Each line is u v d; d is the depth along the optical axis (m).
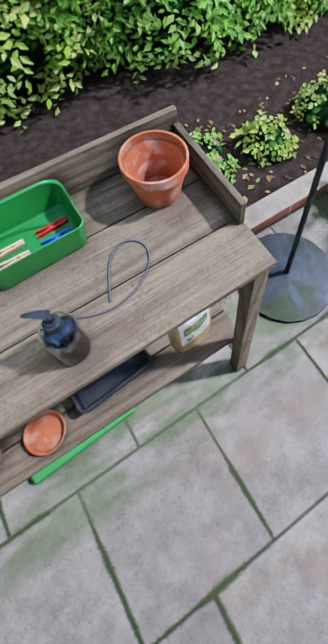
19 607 1.280
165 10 2.226
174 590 1.303
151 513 1.406
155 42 2.407
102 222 1.012
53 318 0.730
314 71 2.498
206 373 1.642
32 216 1.008
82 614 1.273
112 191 1.060
